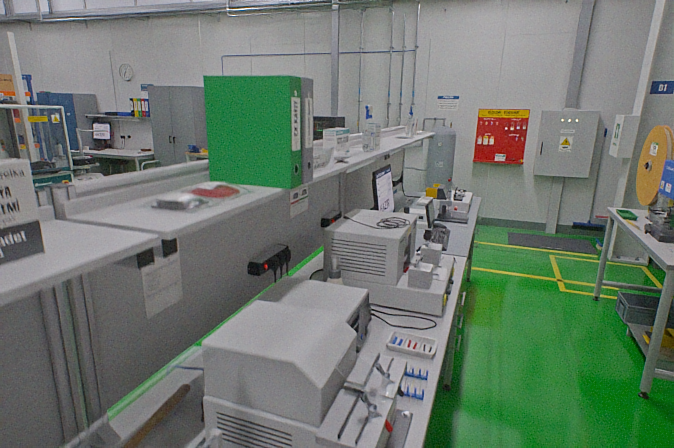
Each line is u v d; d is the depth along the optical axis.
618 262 4.901
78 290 0.975
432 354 1.442
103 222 0.881
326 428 0.905
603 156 5.617
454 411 2.462
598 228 5.800
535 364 2.927
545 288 4.158
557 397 2.602
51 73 8.623
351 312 1.349
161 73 7.711
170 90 7.224
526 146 5.904
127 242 0.757
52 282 0.617
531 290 4.106
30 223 0.672
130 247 0.742
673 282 2.417
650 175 3.231
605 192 5.709
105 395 1.099
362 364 1.128
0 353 0.849
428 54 6.056
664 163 2.994
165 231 0.828
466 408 2.488
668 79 4.472
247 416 0.987
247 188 1.256
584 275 4.501
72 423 1.002
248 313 1.137
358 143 2.750
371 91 6.464
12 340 0.867
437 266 1.945
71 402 0.999
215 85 1.257
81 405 1.060
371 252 1.764
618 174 5.608
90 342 1.028
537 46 5.574
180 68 7.547
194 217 0.929
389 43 6.205
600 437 2.300
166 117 7.390
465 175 6.282
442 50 5.980
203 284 1.426
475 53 5.844
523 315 3.610
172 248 0.865
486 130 6.019
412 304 1.757
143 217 0.922
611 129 5.514
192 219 0.913
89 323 1.012
